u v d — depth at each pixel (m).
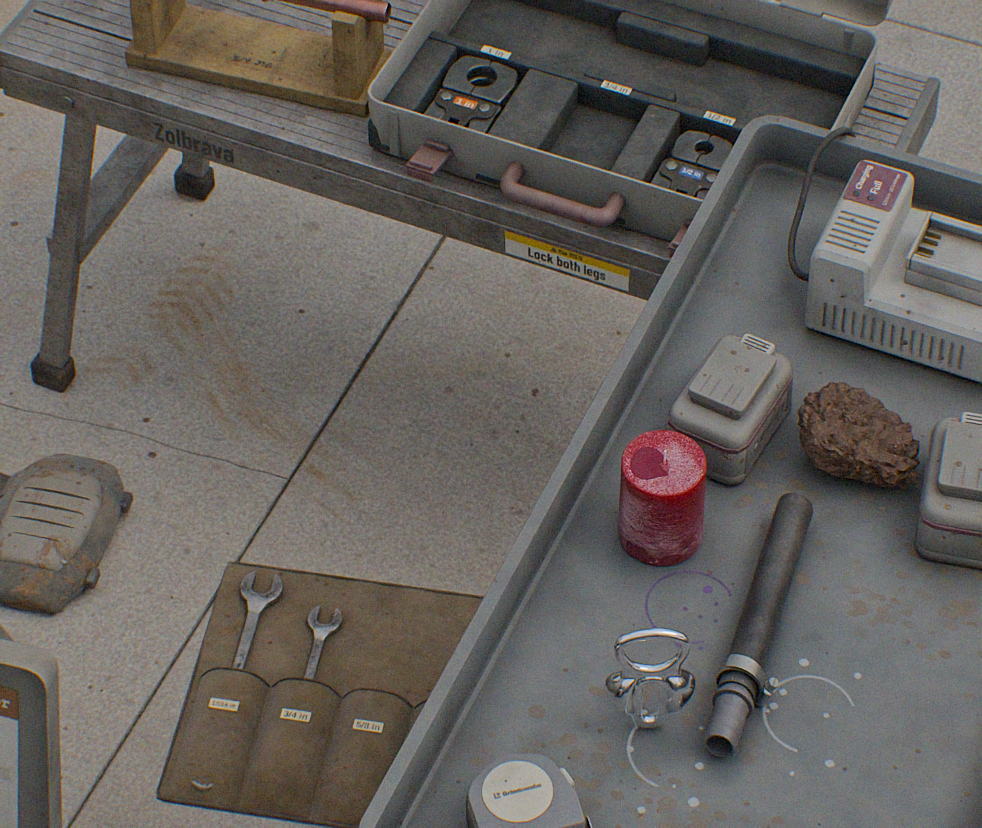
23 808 2.941
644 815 2.106
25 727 2.887
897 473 2.308
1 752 2.911
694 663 2.205
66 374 3.550
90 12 3.267
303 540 3.388
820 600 2.249
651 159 3.025
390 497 3.435
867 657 2.208
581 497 2.326
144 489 3.447
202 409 3.540
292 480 3.457
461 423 3.520
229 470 3.468
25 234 3.765
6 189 3.827
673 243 2.915
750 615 2.197
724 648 2.216
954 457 2.265
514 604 2.235
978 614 2.238
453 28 3.229
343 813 3.100
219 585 3.342
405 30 3.241
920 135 3.147
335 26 3.068
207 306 3.668
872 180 2.452
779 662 2.206
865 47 3.129
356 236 3.758
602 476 2.343
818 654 2.211
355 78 3.107
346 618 3.301
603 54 3.195
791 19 3.151
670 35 3.171
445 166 3.061
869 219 2.421
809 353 2.440
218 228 3.771
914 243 2.411
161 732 3.191
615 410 2.368
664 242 2.991
